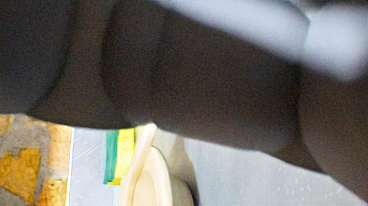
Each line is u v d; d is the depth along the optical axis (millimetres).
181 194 260
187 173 288
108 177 473
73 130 572
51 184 592
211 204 241
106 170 491
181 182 275
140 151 277
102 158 576
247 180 203
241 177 209
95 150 575
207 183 251
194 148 282
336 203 135
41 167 596
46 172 598
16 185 569
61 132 621
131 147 462
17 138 594
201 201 256
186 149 297
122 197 327
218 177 237
